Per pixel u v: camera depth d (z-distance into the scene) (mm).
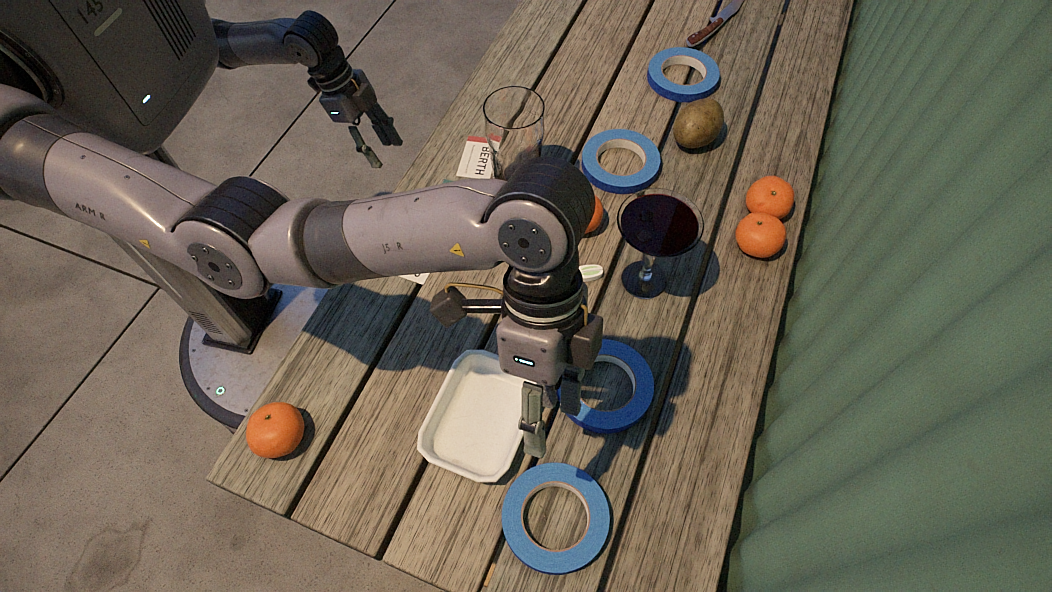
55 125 568
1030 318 329
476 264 450
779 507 671
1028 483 298
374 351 832
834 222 828
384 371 818
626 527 718
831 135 1066
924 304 461
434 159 1003
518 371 498
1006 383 335
